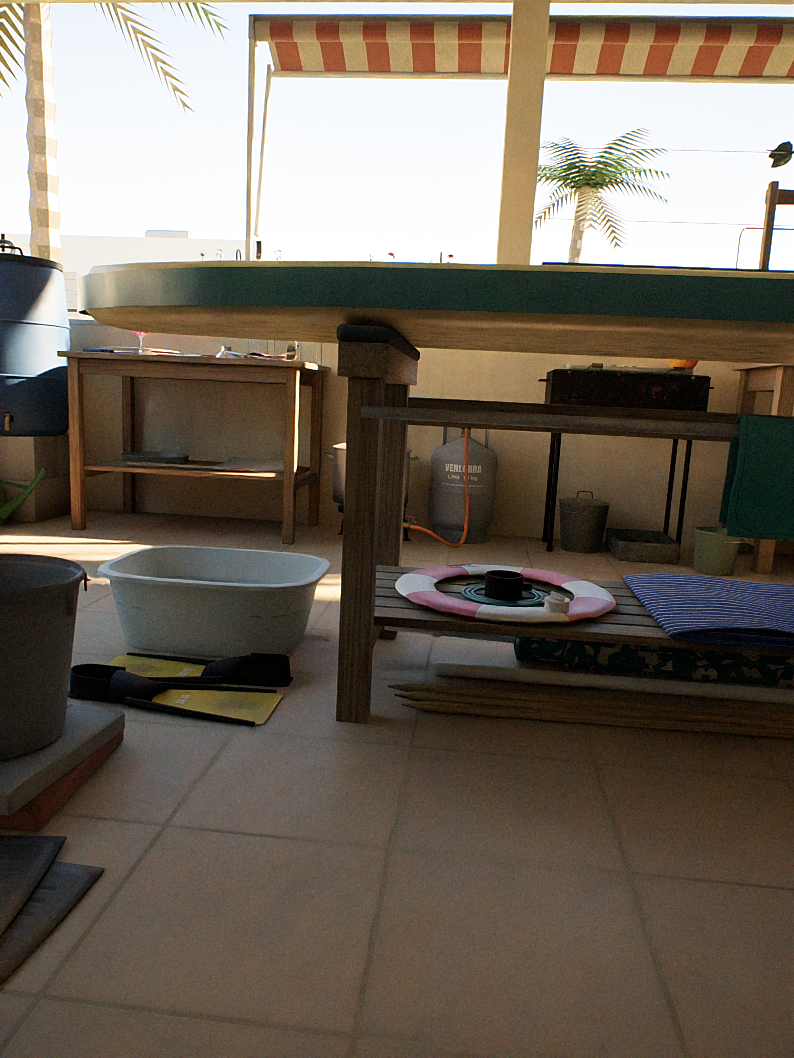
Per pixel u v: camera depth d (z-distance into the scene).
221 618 1.801
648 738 1.498
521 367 3.568
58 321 3.430
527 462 3.638
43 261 3.341
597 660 1.831
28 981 0.816
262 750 1.370
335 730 1.466
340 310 1.365
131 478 3.767
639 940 0.926
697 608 1.609
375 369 1.357
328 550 3.146
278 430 3.733
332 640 1.999
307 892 0.986
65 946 0.869
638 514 3.625
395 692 1.670
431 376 3.616
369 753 1.379
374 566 1.473
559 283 1.286
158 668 1.727
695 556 3.083
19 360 3.312
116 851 1.052
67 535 3.190
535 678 1.750
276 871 1.026
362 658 1.480
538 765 1.364
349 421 1.406
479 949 0.898
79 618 2.080
